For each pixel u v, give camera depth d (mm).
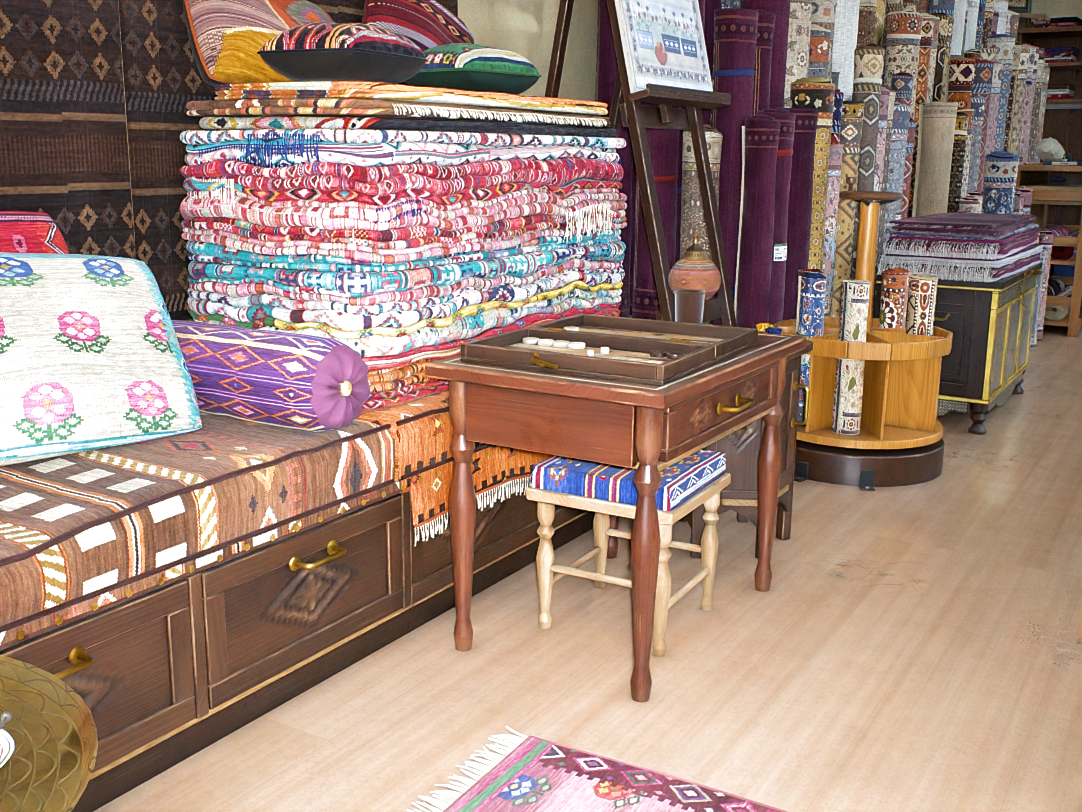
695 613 2328
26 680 1043
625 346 2107
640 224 3692
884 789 1687
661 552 2078
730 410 2045
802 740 1826
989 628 2270
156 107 2298
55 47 2088
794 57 3944
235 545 1710
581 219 2637
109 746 1554
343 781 1693
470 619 2141
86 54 2145
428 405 2156
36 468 1719
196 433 1922
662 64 3113
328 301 2074
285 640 1846
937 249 3788
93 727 937
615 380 1879
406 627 2207
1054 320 6128
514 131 2391
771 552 2439
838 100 4049
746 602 2388
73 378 1758
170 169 2347
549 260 2552
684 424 1946
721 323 3733
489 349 1992
